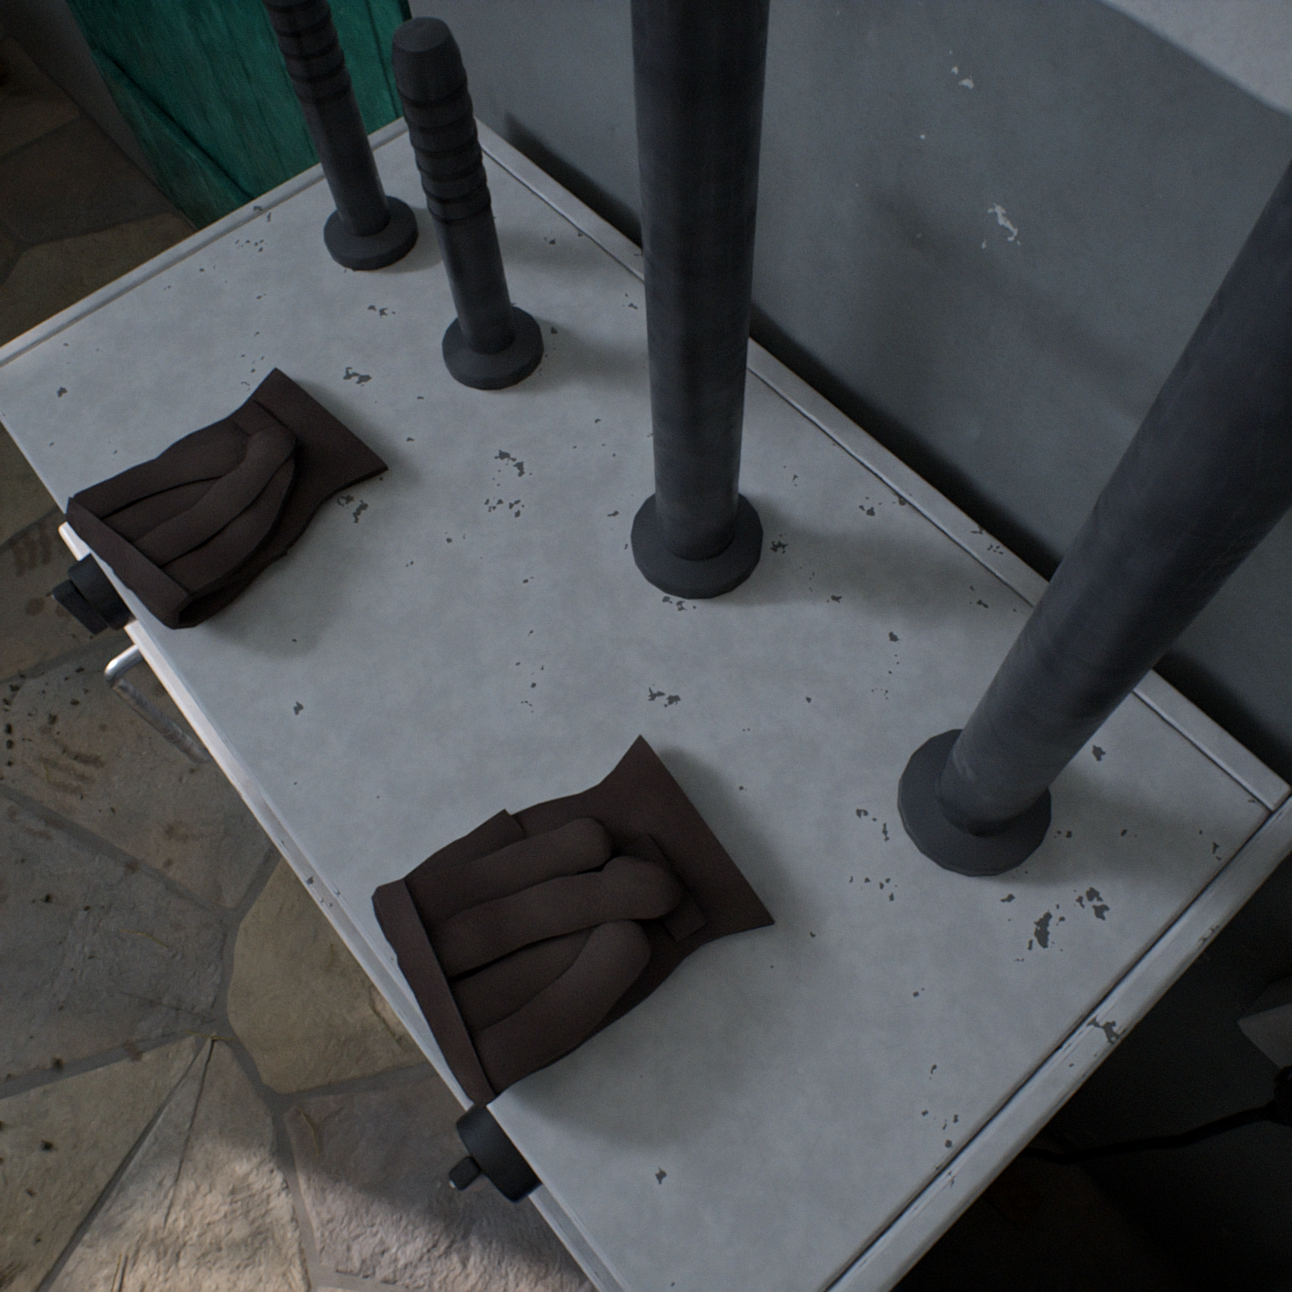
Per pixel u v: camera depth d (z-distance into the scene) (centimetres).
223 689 44.5
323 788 42.3
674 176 28.0
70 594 51.9
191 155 127.8
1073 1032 37.4
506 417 50.5
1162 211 33.0
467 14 59.0
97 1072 107.7
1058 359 40.5
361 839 41.3
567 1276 98.0
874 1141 35.8
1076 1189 99.7
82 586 51.9
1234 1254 83.1
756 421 49.9
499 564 46.8
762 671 44.0
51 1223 101.2
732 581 45.1
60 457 50.5
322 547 47.6
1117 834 40.3
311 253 56.1
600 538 47.2
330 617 45.9
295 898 115.4
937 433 49.5
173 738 78.5
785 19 40.6
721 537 44.1
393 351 52.7
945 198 40.0
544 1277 98.0
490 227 45.0
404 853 41.0
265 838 118.6
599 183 59.5
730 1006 38.0
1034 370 41.9
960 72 35.8
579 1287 97.6
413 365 52.2
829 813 41.1
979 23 33.9
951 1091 36.4
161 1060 108.1
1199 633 43.6
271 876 116.7
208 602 45.4
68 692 127.9
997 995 37.8
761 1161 35.7
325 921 114.1
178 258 56.5
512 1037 35.5
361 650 45.1
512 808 41.7
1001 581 45.6
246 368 52.6
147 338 53.8
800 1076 36.9
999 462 47.2
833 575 46.0
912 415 50.1
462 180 42.0
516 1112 36.6
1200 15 28.2
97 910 115.4
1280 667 41.1
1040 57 33.0
